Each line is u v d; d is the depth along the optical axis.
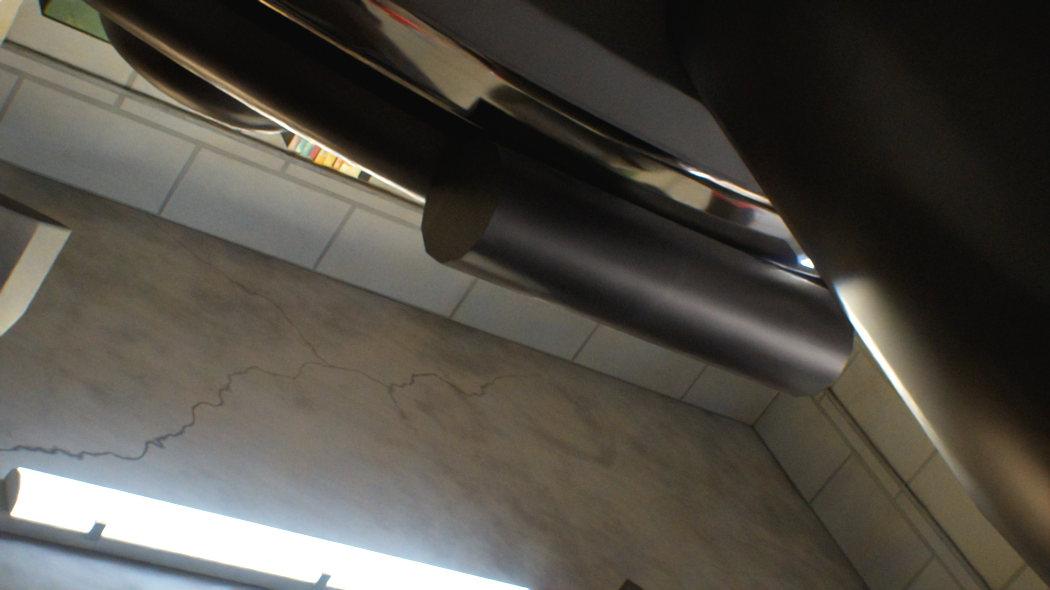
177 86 0.144
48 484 2.552
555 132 0.085
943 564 4.262
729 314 0.090
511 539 3.485
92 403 2.987
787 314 0.092
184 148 3.721
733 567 4.035
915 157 0.061
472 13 0.082
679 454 4.458
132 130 3.648
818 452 4.737
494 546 3.416
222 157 3.771
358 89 0.084
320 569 2.837
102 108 3.591
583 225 0.083
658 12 0.083
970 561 4.195
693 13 0.079
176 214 3.818
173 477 2.938
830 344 0.094
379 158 0.086
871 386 4.652
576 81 0.085
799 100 0.069
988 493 0.059
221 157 3.770
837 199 0.066
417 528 3.293
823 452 4.721
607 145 0.087
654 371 4.699
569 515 3.746
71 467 2.784
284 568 2.799
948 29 0.062
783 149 0.071
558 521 3.687
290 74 0.083
